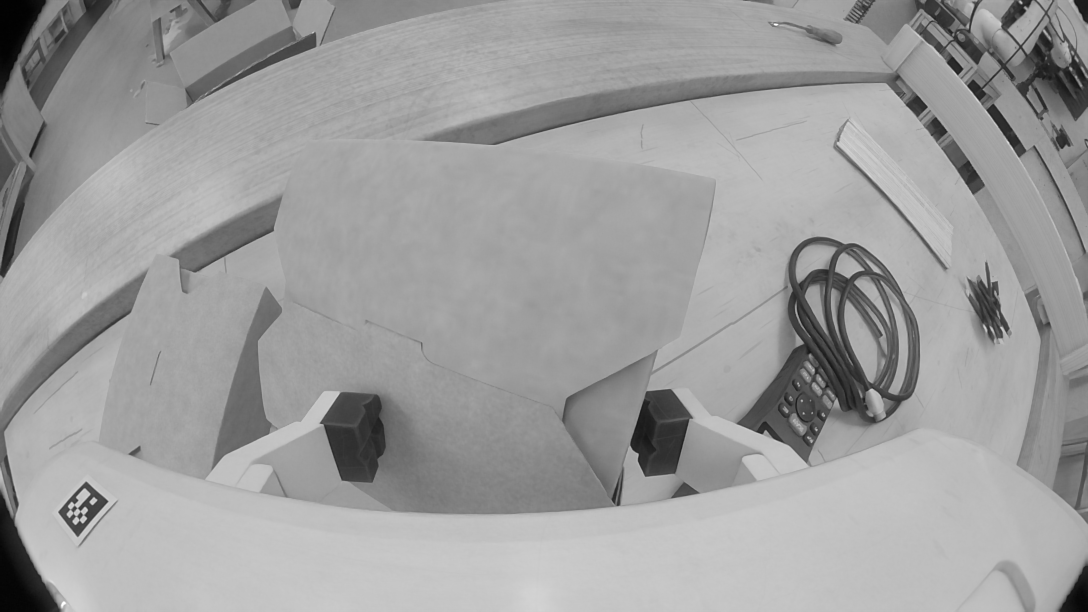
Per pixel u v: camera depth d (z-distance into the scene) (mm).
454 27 322
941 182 457
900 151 451
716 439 78
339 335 96
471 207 86
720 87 375
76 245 169
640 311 73
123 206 195
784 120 394
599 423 80
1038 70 576
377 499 99
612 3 388
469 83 288
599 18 365
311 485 68
